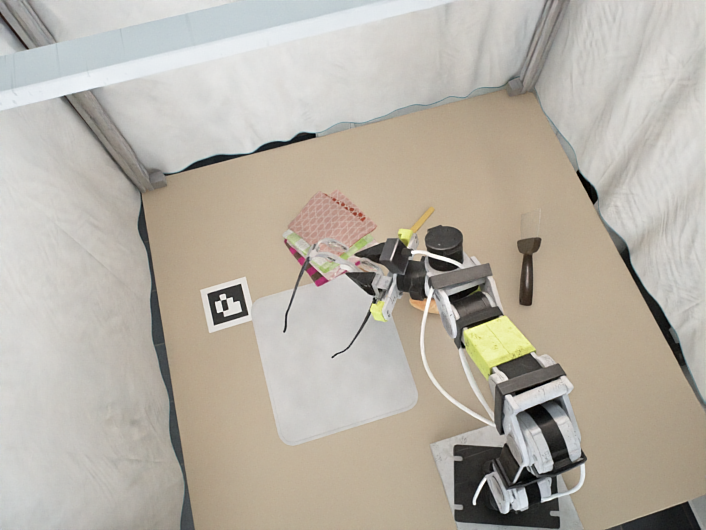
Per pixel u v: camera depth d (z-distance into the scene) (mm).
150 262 1935
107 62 375
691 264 950
